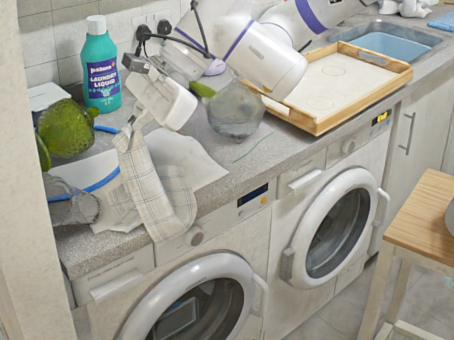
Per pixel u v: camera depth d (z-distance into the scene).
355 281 1.800
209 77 1.649
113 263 0.968
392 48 2.096
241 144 1.255
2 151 0.691
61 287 0.807
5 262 0.727
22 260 0.746
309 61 1.662
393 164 1.670
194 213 1.009
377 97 1.401
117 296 1.001
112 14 1.509
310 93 1.456
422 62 1.707
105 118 1.392
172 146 1.239
